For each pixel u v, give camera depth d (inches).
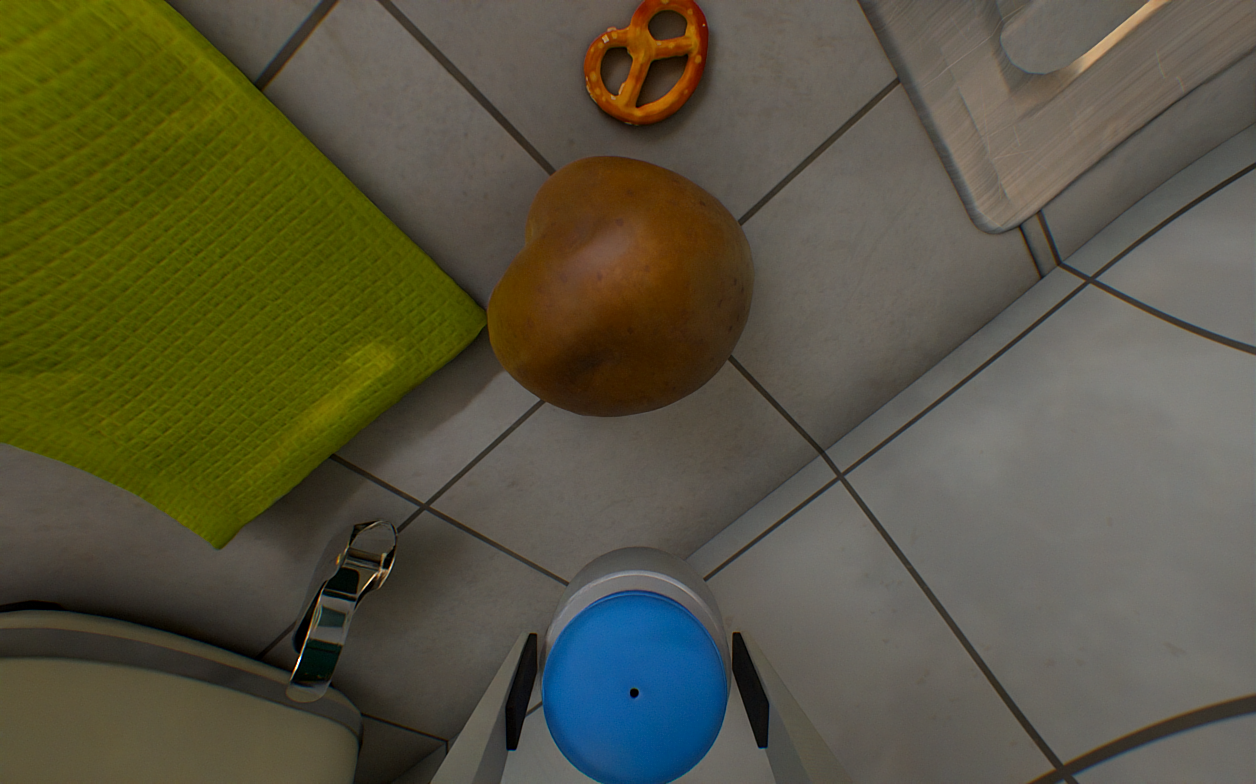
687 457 12.62
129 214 7.59
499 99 8.36
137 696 10.16
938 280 11.74
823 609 11.47
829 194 10.26
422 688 14.52
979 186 10.67
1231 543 8.33
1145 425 9.64
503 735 4.74
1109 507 9.34
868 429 13.03
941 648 9.80
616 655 5.08
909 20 8.89
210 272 8.16
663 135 9.12
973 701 9.08
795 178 9.96
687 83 8.58
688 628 5.18
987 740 8.70
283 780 10.93
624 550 8.86
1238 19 10.29
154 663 10.53
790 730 4.33
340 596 11.09
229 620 12.05
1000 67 9.66
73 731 9.57
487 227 9.22
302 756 11.39
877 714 9.85
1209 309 10.03
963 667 9.44
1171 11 9.91
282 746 11.24
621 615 5.19
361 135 8.18
